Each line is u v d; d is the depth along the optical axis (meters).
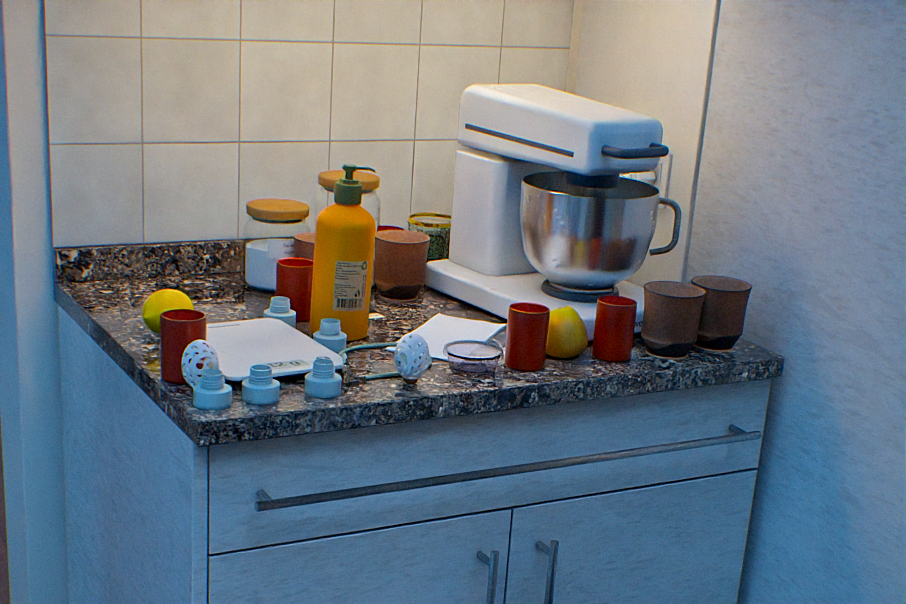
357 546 1.807
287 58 2.170
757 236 2.096
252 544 1.729
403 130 2.309
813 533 2.069
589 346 2.009
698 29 2.154
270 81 2.169
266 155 2.208
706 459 2.057
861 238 1.916
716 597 2.170
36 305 2.122
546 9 2.360
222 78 2.131
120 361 1.857
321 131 2.239
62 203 2.078
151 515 1.822
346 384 1.770
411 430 1.785
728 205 2.144
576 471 1.943
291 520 1.744
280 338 1.872
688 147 2.208
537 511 1.934
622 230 1.995
